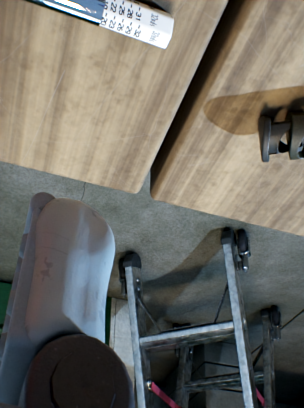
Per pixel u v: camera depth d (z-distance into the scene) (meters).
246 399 1.701
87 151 0.191
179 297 2.282
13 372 0.062
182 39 0.153
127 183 0.206
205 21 0.149
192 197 0.211
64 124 0.181
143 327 1.938
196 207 0.216
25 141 0.188
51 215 0.071
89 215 0.074
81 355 0.059
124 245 1.961
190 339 1.843
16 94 0.171
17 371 0.062
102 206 1.773
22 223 1.858
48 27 0.151
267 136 0.168
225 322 1.792
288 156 0.191
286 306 2.336
